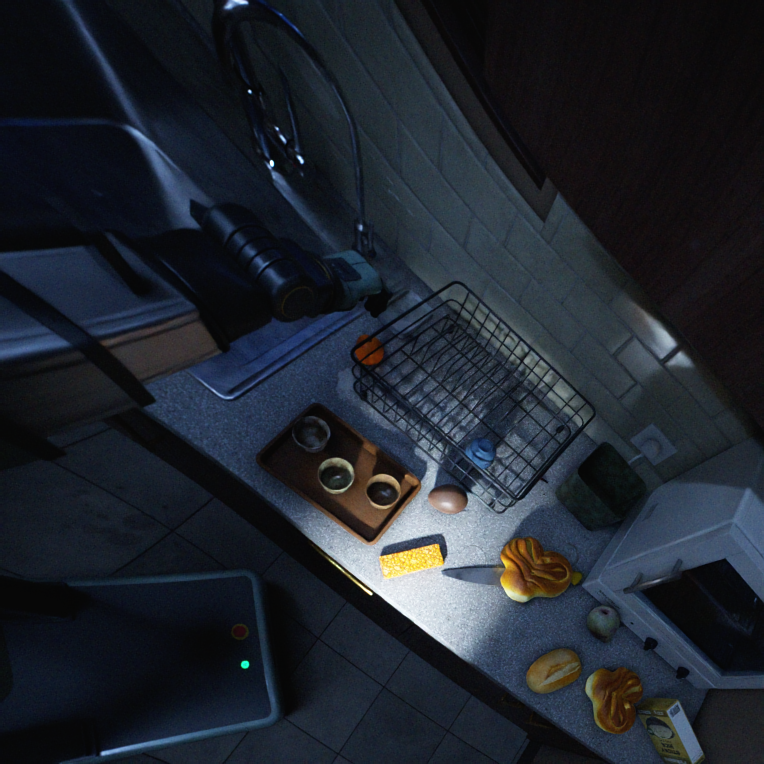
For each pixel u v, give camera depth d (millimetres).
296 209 740
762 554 659
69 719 911
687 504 813
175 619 1020
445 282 839
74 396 353
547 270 722
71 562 1105
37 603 869
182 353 394
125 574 1151
